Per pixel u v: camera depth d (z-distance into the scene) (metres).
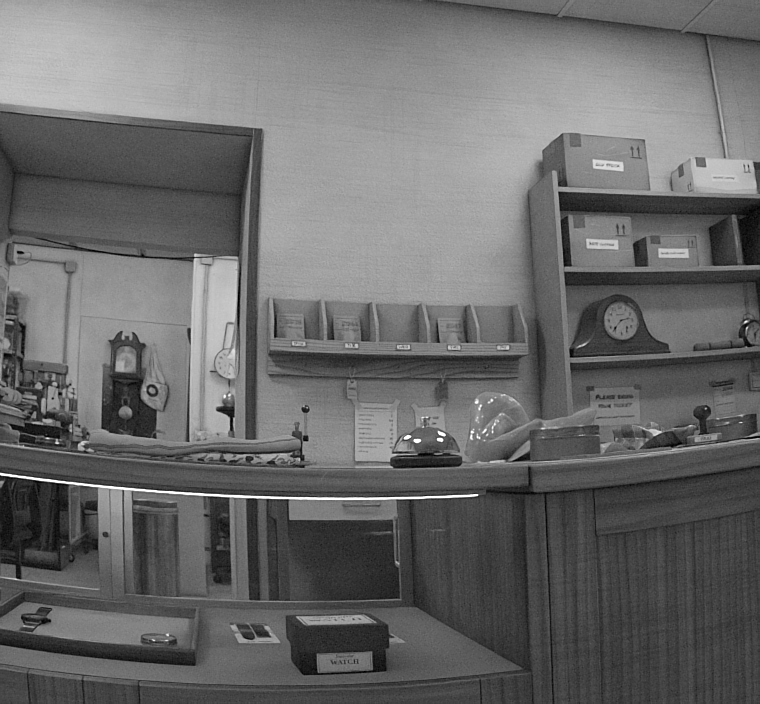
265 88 3.279
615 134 3.643
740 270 3.251
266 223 3.059
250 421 2.728
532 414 3.028
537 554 0.862
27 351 6.886
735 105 3.900
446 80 3.520
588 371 3.142
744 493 0.957
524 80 3.626
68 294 7.213
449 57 3.570
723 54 4.007
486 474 0.876
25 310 7.038
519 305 3.134
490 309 3.154
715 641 0.864
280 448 0.925
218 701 0.695
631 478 0.906
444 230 3.246
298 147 3.218
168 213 3.671
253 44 3.342
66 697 0.646
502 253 3.272
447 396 2.937
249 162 3.274
